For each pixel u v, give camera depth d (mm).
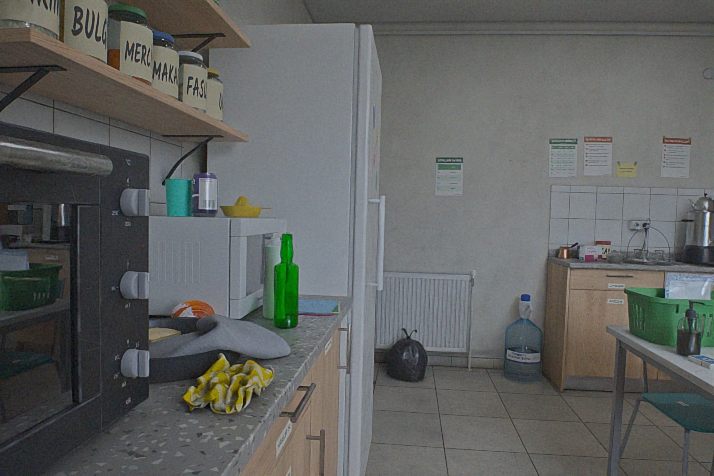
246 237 1179
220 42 1535
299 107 1653
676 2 3108
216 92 1475
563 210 3565
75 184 472
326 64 1637
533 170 3584
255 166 1679
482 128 3610
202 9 1282
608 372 3145
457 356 3706
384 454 2300
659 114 3469
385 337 3628
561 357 3203
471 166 3631
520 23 3545
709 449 2381
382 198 1672
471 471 2158
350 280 1670
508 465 2216
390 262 3729
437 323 3586
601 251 3303
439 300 3573
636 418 2770
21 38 663
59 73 822
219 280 1149
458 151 3636
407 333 3609
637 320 1840
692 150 3456
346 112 1637
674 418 1716
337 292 1668
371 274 1948
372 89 1726
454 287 3557
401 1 3278
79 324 484
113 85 899
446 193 3658
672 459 2279
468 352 3614
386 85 3671
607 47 3487
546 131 3561
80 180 479
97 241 509
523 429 2608
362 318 1666
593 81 3508
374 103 1833
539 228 3598
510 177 3604
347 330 1537
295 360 882
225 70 1675
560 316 3258
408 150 3675
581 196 3547
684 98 3445
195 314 1048
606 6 3226
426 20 3587
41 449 433
